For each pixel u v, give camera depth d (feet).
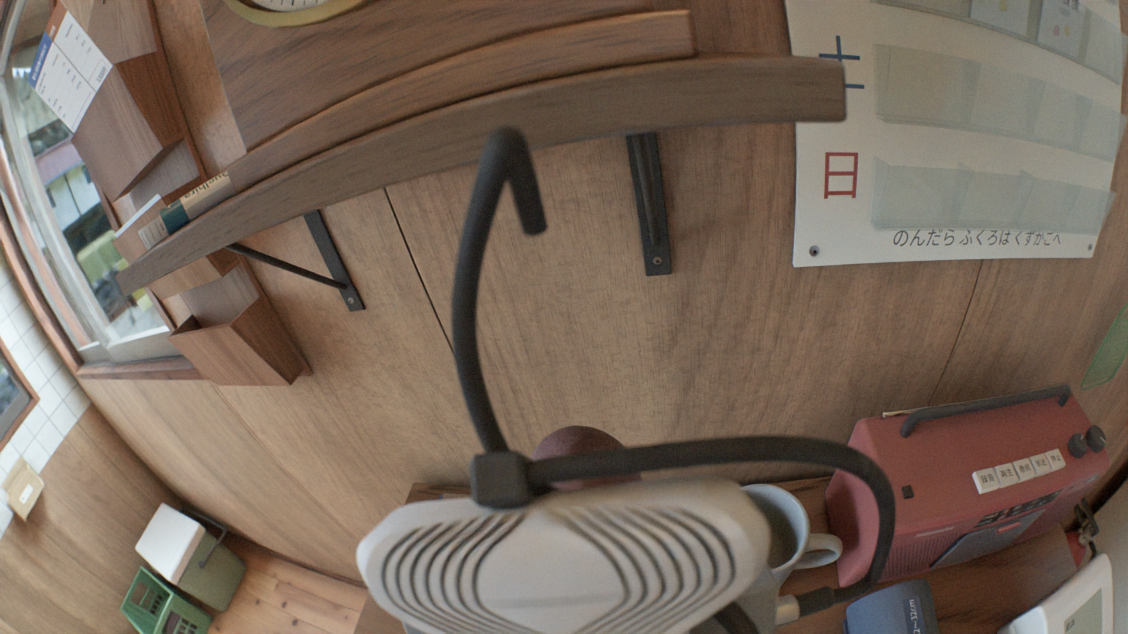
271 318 1.176
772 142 0.684
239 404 1.661
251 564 3.890
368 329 1.166
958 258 0.689
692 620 0.229
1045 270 0.617
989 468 0.618
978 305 0.756
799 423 1.125
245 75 0.393
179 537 3.160
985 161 0.534
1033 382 0.837
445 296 1.045
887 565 0.748
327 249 0.997
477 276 0.281
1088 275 0.548
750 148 0.702
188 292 1.196
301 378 1.395
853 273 0.808
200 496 3.389
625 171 0.782
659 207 0.806
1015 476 0.560
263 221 0.394
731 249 0.841
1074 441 0.489
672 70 0.259
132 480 3.388
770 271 0.853
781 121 0.264
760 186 0.744
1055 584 0.464
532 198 0.251
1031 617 0.386
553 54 0.326
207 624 3.063
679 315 0.968
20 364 1.939
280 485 2.204
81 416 2.781
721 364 1.036
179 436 2.304
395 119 0.394
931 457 0.736
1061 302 0.642
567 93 0.282
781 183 0.730
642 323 1.000
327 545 2.839
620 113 0.286
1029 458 0.569
